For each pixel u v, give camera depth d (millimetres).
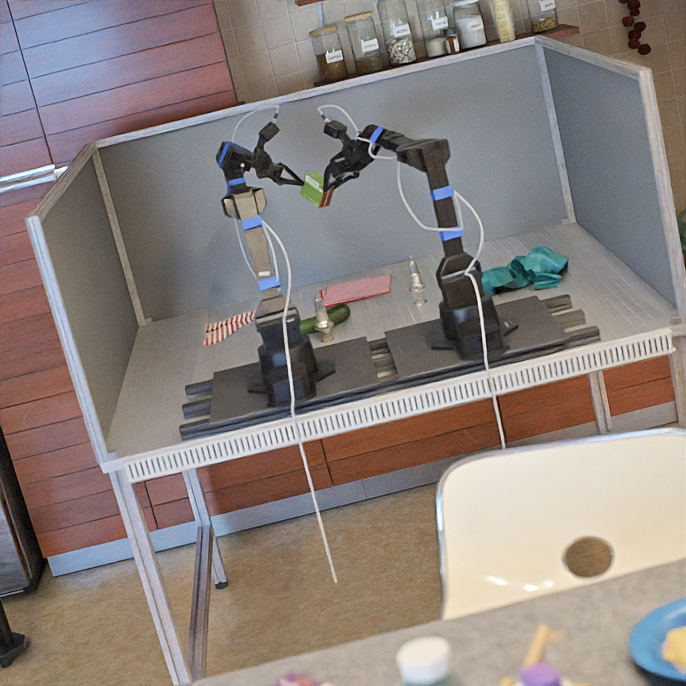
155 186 4099
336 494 4803
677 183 5178
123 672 4024
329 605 4137
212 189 4113
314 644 3931
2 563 4540
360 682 1897
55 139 4334
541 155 4151
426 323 3415
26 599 4666
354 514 4728
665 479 2384
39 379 4535
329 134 3520
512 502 2453
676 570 1991
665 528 2392
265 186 4121
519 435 4743
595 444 2405
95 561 4786
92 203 3854
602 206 3754
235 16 4868
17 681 4115
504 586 2439
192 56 4306
